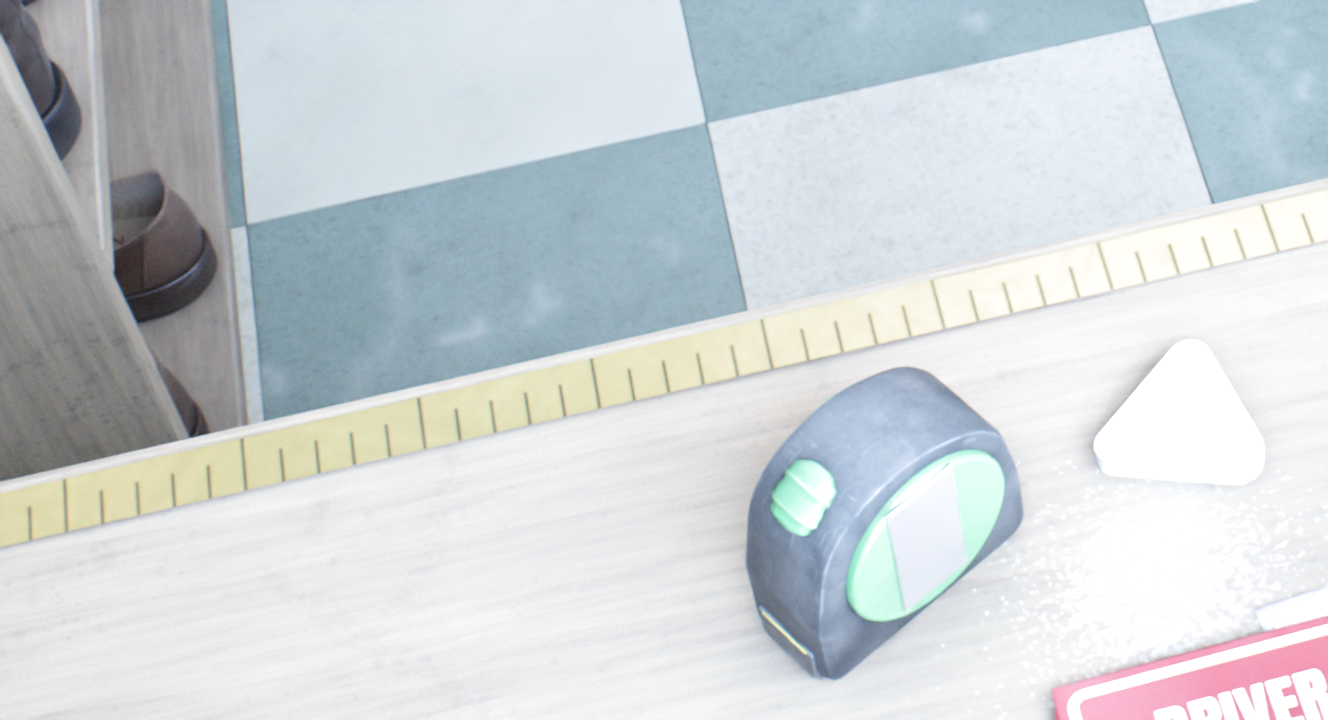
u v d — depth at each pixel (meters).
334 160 2.170
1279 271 0.951
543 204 2.137
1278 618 0.875
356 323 2.082
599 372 0.938
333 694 0.875
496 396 0.934
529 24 2.241
